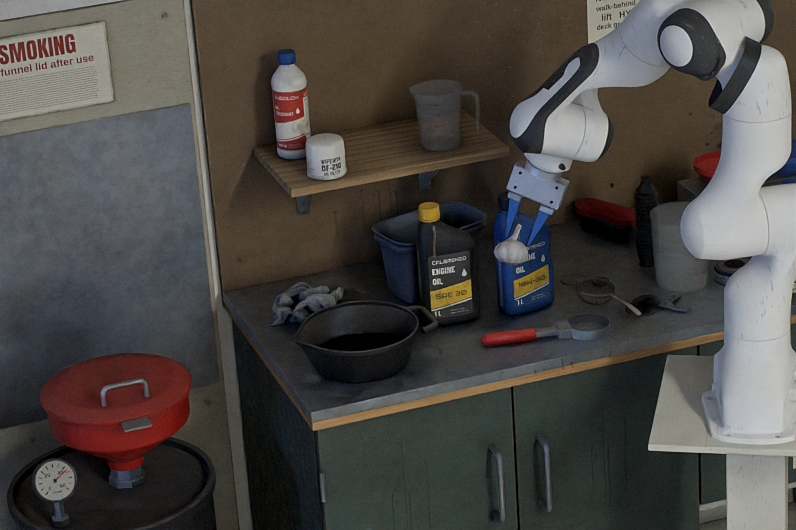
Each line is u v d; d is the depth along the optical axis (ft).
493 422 13.670
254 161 14.566
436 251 13.883
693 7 11.863
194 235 14.634
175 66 14.180
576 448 13.943
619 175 15.523
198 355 14.954
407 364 13.646
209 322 14.894
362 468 13.474
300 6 14.290
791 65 15.672
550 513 14.053
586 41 15.066
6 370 14.528
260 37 14.274
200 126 14.425
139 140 14.271
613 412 13.940
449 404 13.519
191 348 14.918
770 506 12.764
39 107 13.961
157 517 13.531
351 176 13.938
